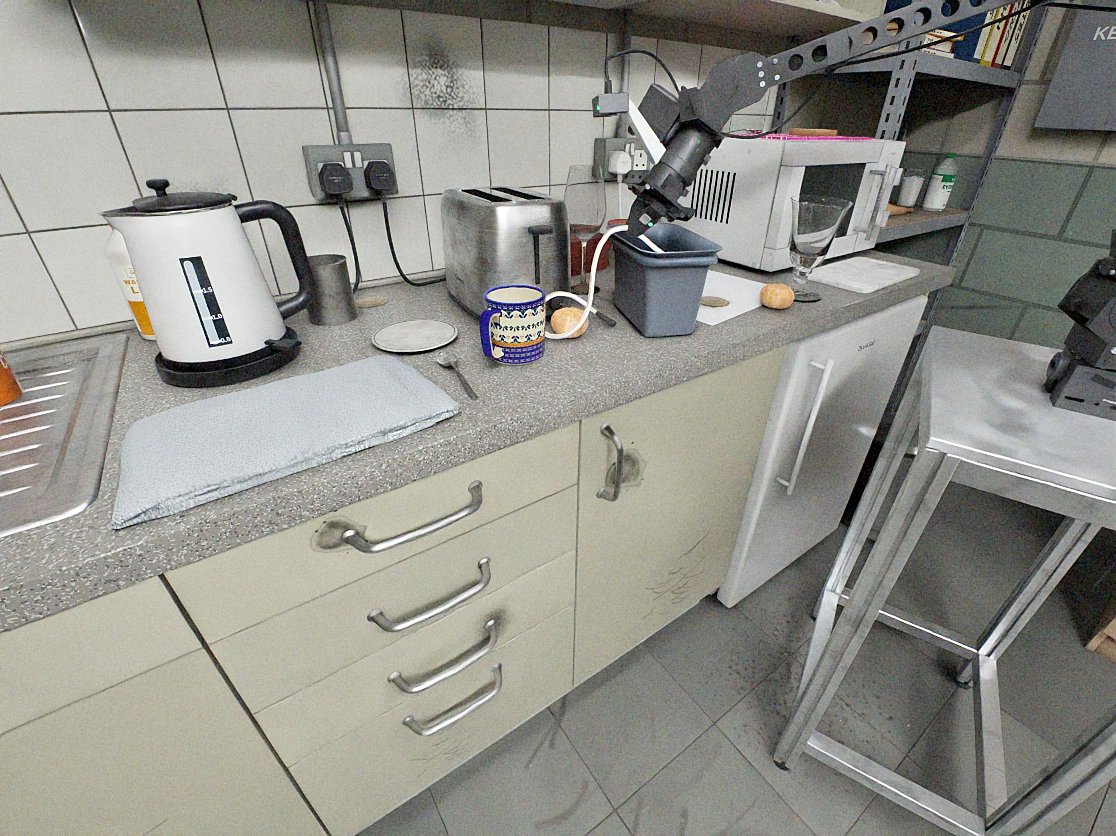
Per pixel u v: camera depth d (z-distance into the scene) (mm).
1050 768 737
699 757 1078
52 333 758
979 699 1053
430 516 624
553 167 1127
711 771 1054
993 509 1773
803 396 1043
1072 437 613
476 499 616
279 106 799
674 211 683
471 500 652
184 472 447
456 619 741
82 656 451
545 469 708
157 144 734
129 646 473
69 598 389
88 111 678
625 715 1156
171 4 677
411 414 544
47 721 457
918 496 657
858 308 970
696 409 865
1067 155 1517
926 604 1422
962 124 1712
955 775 1040
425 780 890
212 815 631
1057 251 1605
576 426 706
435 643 737
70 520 423
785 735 1000
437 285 1019
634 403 759
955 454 603
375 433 517
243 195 824
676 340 778
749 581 1355
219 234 593
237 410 542
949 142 1758
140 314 742
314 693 641
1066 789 708
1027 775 1036
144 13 666
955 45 1359
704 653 1293
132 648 476
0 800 462
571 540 821
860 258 1210
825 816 981
